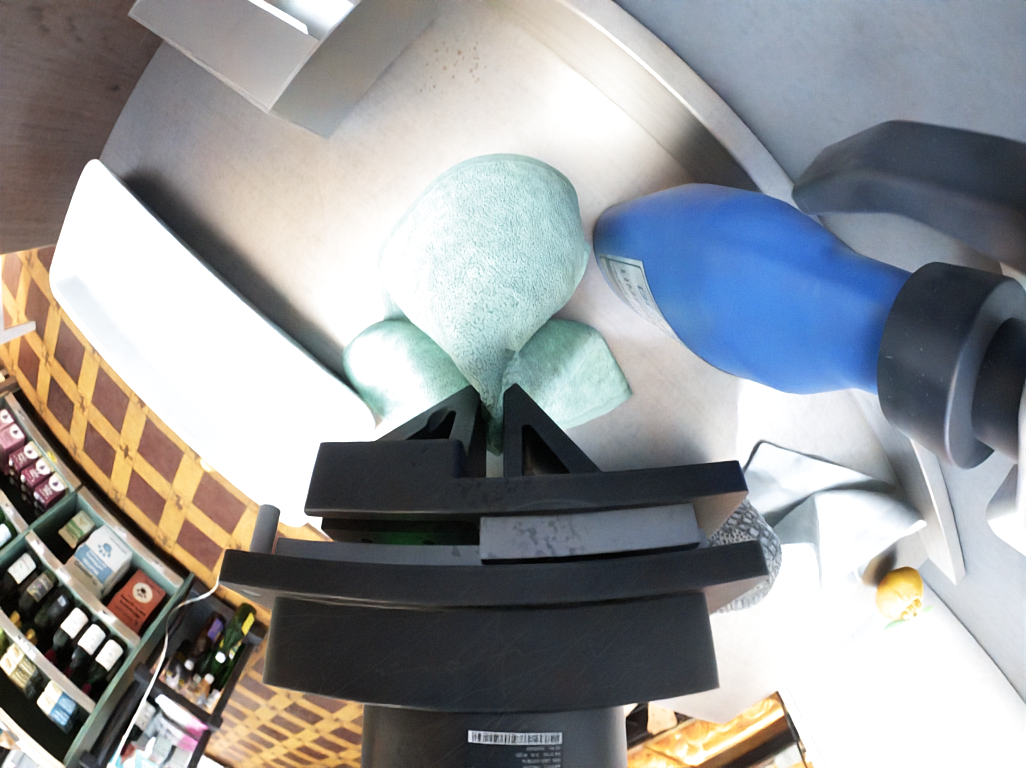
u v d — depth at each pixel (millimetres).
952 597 383
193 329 244
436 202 165
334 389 230
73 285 219
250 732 1959
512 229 148
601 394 252
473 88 206
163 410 236
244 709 1832
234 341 247
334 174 220
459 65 201
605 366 245
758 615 340
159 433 1213
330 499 78
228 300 213
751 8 94
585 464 109
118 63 184
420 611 67
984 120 52
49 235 230
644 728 1059
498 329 131
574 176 223
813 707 537
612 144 217
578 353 204
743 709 409
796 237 84
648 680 57
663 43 148
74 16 112
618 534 74
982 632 301
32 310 1044
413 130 214
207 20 127
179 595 1302
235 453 261
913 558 335
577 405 253
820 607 345
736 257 97
